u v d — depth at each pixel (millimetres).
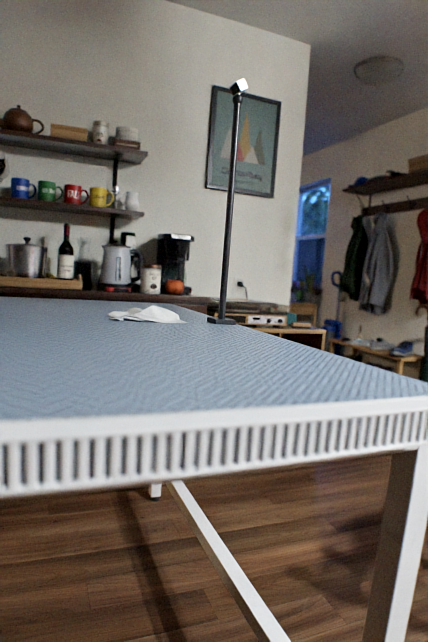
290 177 2614
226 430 368
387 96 3152
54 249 2179
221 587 1274
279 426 387
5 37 1959
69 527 1518
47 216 2145
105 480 331
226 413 395
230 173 1082
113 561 1355
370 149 3882
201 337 846
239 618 1154
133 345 700
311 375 570
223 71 2372
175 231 2398
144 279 1972
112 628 1085
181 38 2262
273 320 2238
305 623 1148
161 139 2300
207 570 1348
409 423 456
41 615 1104
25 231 2117
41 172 2106
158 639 1062
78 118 2133
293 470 2136
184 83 2302
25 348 608
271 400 438
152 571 1324
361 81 2955
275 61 2477
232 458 373
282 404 426
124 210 2078
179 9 2236
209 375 529
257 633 882
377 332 3762
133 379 482
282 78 2507
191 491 1856
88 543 1436
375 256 3609
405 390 520
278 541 1531
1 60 1968
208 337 853
